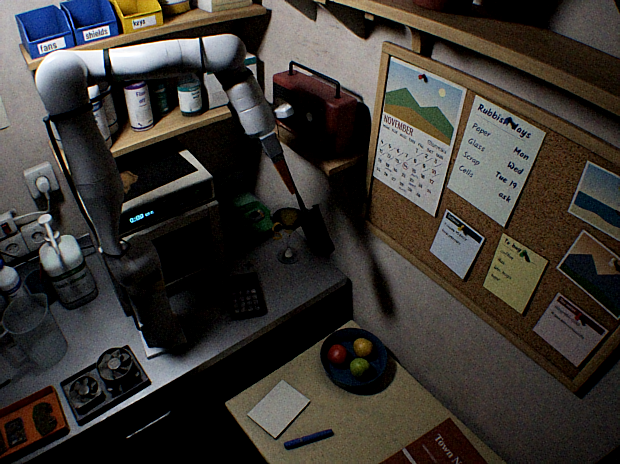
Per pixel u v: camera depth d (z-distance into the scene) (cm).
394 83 87.7
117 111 118.0
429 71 79.5
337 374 124.5
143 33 91.9
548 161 67.4
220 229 121.2
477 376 104.9
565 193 67.0
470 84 72.8
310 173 129.4
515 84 67.6
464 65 74.0
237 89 82.3
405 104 87.8
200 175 111.5
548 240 73.2
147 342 106.9
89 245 132.4
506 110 70.0
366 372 121.0
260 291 123.1
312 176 129.2
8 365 100.9
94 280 126.0
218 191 157.7
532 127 67.2
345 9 82.0
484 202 81.4
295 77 103.9
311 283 130.0
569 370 79.1
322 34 100.1
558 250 72.2
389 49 84.0
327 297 140.6
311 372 125.0
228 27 126.2
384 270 119.4
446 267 97.7
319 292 127.5
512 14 62.3
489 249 85.4
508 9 62.5
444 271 98.8
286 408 115.1
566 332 76.3
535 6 58.7
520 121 68.5
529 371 89.7
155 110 116.7
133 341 110.9
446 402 120.1
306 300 125.0
